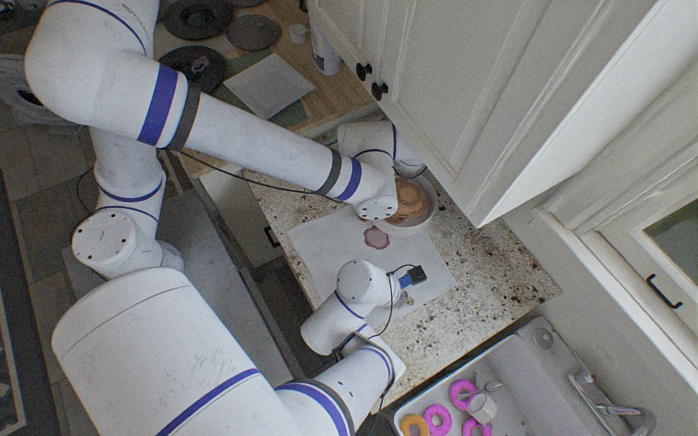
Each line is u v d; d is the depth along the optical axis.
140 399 0.296
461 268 1.211
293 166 0.700
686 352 0.820
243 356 0.362
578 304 1.050
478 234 1.195
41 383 1.853
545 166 0.603
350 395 0.515
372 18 0.686
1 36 2.899
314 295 1.159
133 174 0.904
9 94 2.245
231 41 1.499
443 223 1.280
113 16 0.531
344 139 0.885
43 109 2.323
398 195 1.244
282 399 0.379
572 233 0.937
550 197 0.961
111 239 0.941
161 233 1.259
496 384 1.405
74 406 1.821
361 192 0.800
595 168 0.789
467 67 0.528
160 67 0.557
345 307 0.859
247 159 0.660
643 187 0.733
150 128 0.555
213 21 1.517
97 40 0.502
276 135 0.672
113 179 0.916
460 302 1.163
